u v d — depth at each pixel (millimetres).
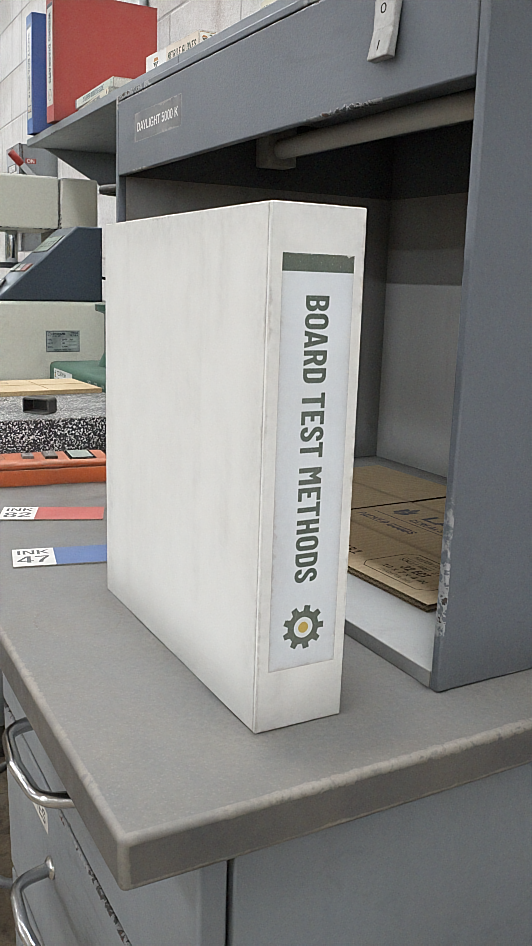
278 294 437
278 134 1040
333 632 499
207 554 526
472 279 490
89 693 530
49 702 517
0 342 1904
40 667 563
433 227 1099
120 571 678
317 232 441
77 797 452
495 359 510
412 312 1150
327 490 476
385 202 1168
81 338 1989
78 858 666
